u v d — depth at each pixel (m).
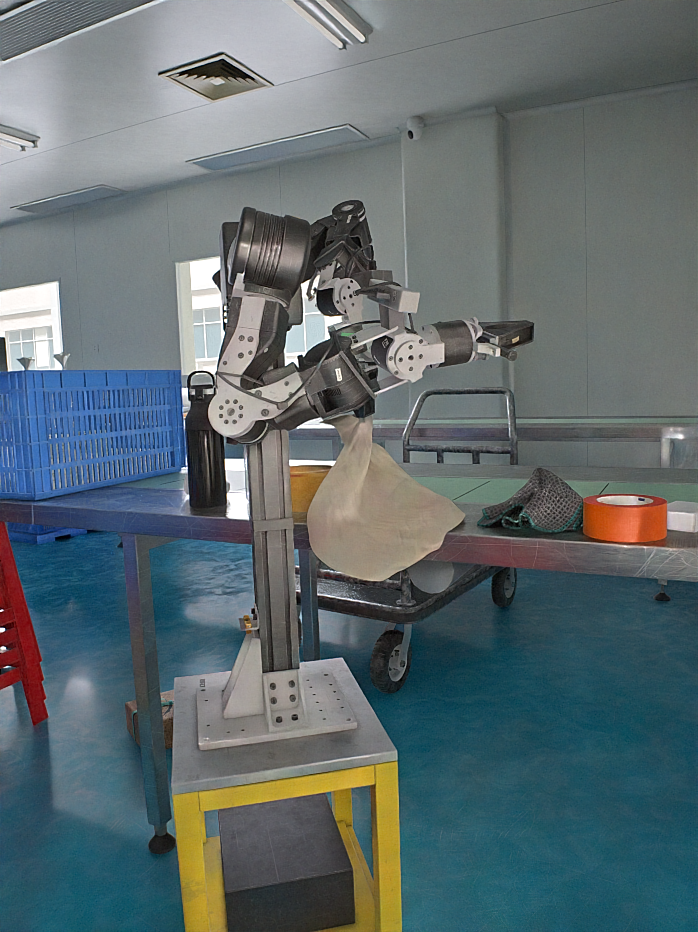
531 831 1.511
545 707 2.093
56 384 1.529
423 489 1.145
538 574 3.514
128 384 1.729
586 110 4.361
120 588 3.534
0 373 1.474
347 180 5.164
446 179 4.636
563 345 4.608
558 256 4.553
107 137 4.692
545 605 3.034
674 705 2.059
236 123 4.564
